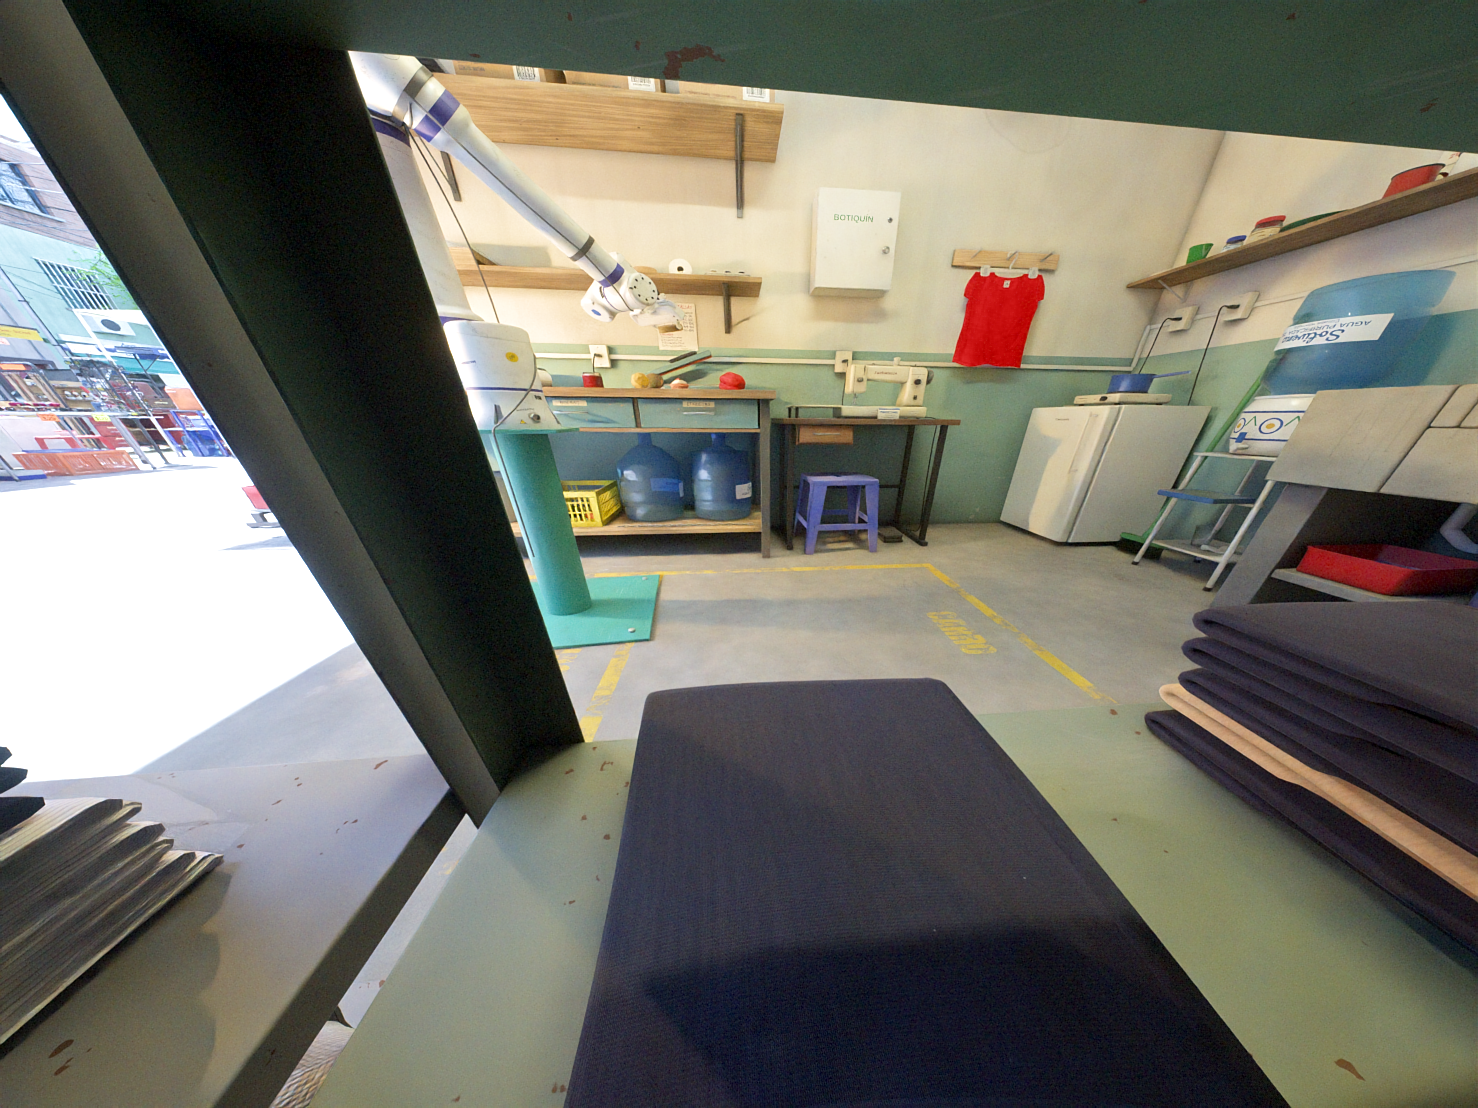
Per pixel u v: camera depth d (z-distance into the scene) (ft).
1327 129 0.449
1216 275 5.743
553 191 5.155
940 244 5.847
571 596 4.114
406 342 0.476
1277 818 0.658
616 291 3.797
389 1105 0.390
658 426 4.956
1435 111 0.422
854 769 0.528
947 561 5.958
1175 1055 0.294
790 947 0.347
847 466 7.324
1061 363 6.831
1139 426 5.744
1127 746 0.827
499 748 0.726
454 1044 0.428
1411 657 0.550
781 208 5.468
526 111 4.381
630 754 0.797
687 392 4.724
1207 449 5.570
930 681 0.714
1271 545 3.988
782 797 0.484
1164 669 3.413
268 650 3.580
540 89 4.088
